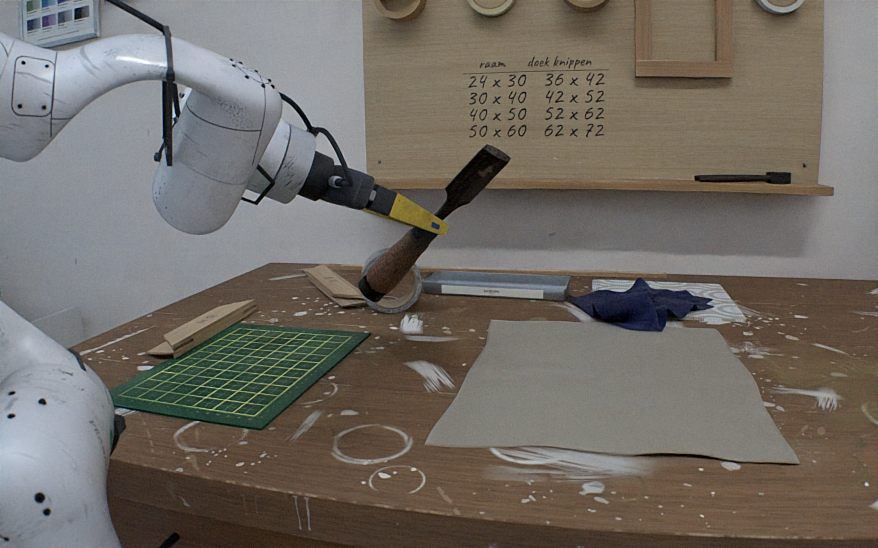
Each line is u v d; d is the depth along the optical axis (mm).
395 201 601
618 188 1071
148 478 487
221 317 854
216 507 475
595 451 505
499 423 564
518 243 1235
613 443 517
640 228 1174
